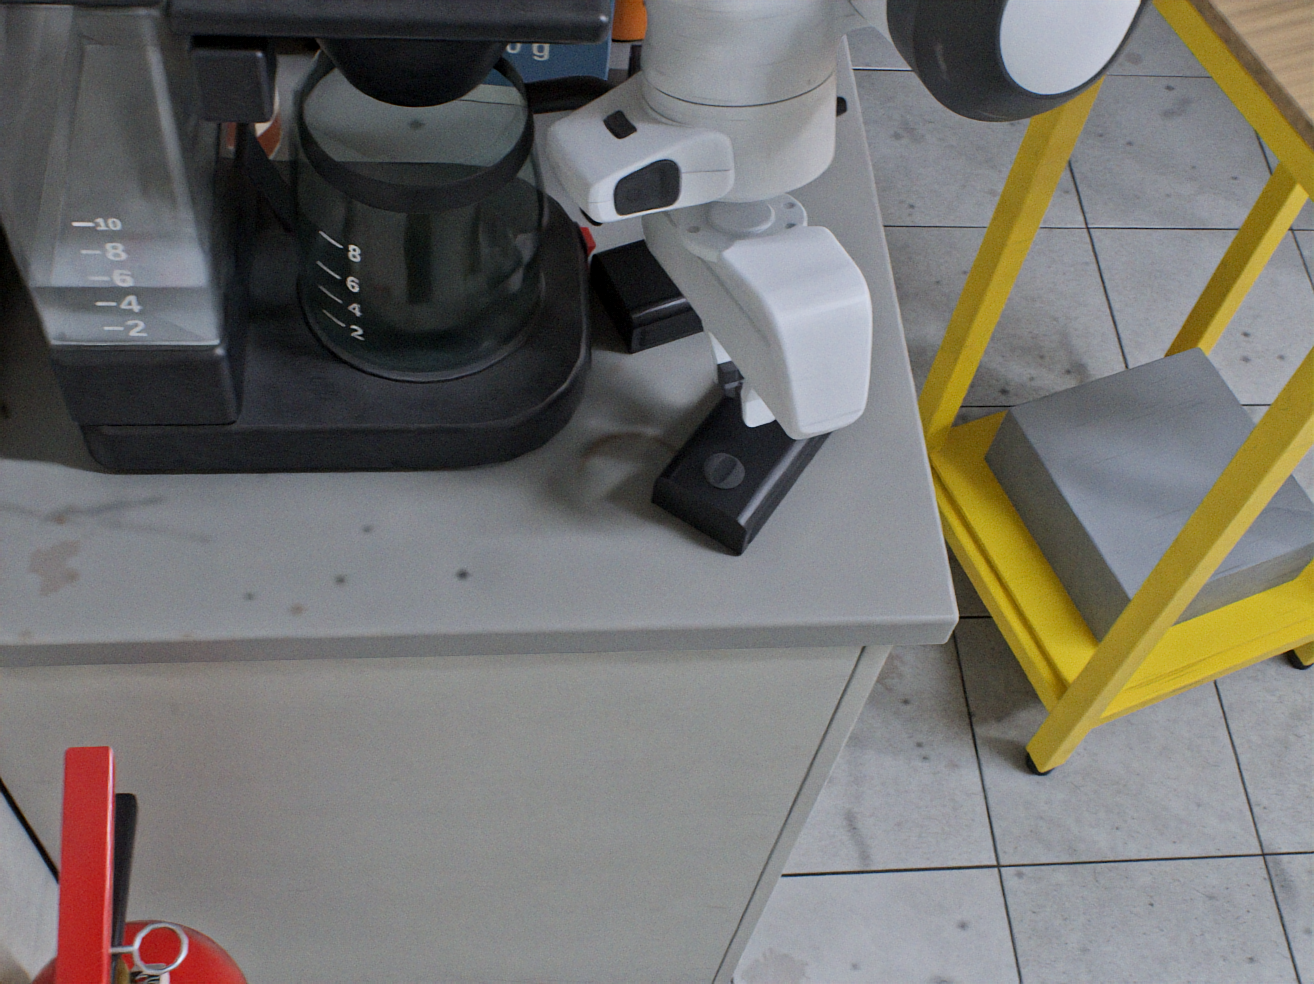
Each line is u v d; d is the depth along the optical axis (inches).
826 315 28.62
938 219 88.26
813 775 41.33
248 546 33.19
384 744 37.40
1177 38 98.17
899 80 93.70
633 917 49.74
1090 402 70.10
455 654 33.49
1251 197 91.67
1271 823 71.32
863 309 28.82
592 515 34.45
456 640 32.97
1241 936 68.43
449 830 42.32
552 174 39.44
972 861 68.93
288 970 51.48
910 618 33.96
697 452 34.06
